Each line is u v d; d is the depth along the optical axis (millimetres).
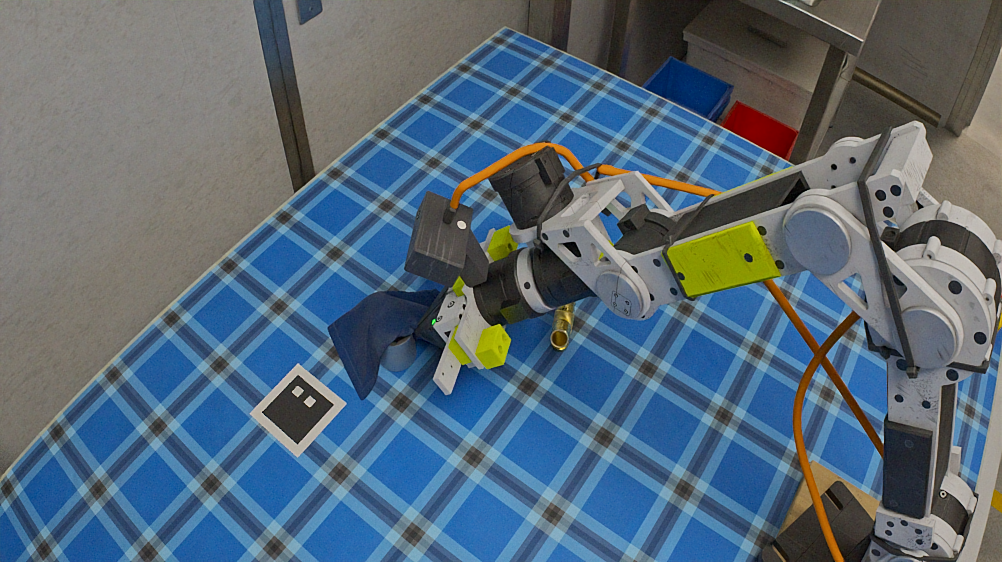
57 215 717
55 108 653
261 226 872
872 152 351
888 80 2382
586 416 718
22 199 661
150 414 701
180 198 885
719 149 983
